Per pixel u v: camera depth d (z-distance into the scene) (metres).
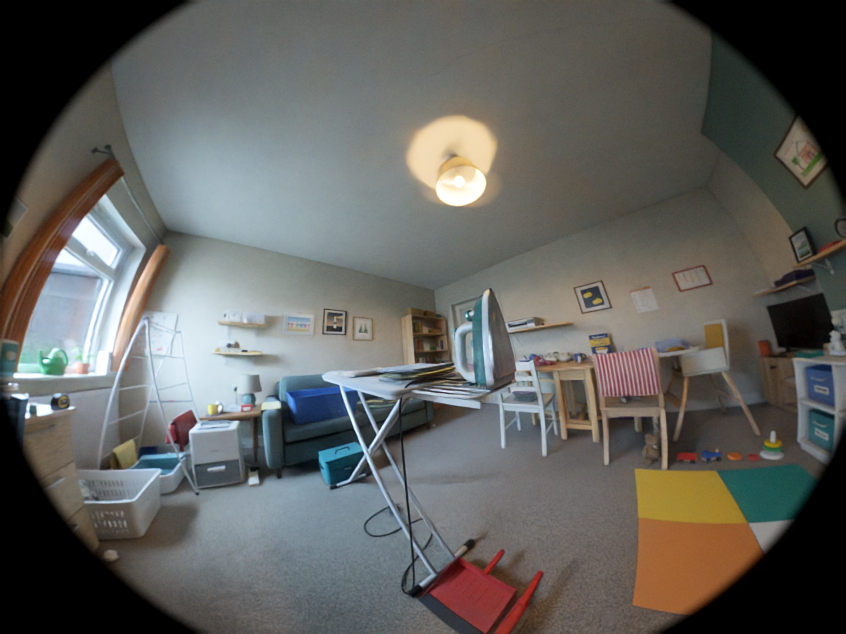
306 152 0.941
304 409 1.219
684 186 1.067
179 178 0.781
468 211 1.704
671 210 1.272
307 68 0.458
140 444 0.691
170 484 0.505
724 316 0.946
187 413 0.867
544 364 1.757
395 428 1.635
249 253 1.772
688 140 0.638
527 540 0.467
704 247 1.073
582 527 0.456
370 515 0.691
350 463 1.066
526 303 2.473
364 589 0.286
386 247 2.226
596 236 1.878
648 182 1.146
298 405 1.196
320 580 0.296
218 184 0.964
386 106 0.740
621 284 1.674
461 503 0.769
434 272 3.053
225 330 1.478
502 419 1.424
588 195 1.432
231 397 1.360
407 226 1.873
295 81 0.506
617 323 1.674
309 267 2.256
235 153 0.792
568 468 0.907
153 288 1.063
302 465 1.138
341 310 2.413
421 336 3.271
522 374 2.375
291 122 0.721
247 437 1.327
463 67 0.543
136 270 0.887
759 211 0.525
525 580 0.288
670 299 1.320
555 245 2.245
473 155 1.107
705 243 1.062
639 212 1.518
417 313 3.037
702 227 1.066
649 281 1.471
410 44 0.424
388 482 0.995
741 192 0.612
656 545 0.235
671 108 0.482
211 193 1.014
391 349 2.807
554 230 2.025
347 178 1.215
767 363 0.567
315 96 0.612
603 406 0.964
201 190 0.953
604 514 0.484
